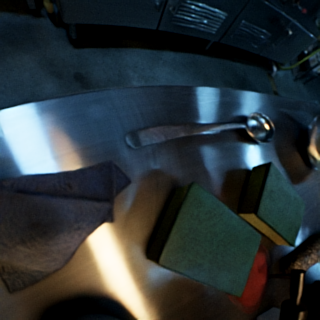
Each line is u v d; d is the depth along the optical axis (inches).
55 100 4.03
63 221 3.69
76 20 21.65
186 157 6.24
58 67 26.72
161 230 5.42
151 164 5.67
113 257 5.41
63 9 19.10
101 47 29.70
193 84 41.47
